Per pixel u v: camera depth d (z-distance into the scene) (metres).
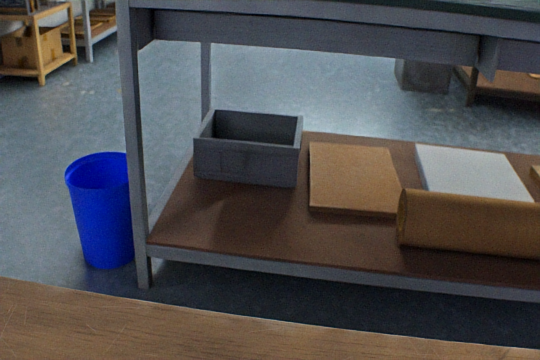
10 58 3.272
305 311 1.502
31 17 3.034
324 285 1.609
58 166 2.250
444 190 1.721
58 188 2.078
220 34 1.324
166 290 1.559
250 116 2.001
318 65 3.845
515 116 3.076
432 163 1.905
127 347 0.330
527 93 3.072
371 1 1.104
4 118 2.730
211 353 0.330
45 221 1.860
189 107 2.952
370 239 1.531
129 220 1.603
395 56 1.277
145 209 1.460
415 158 2.043
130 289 1.555
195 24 1.322
